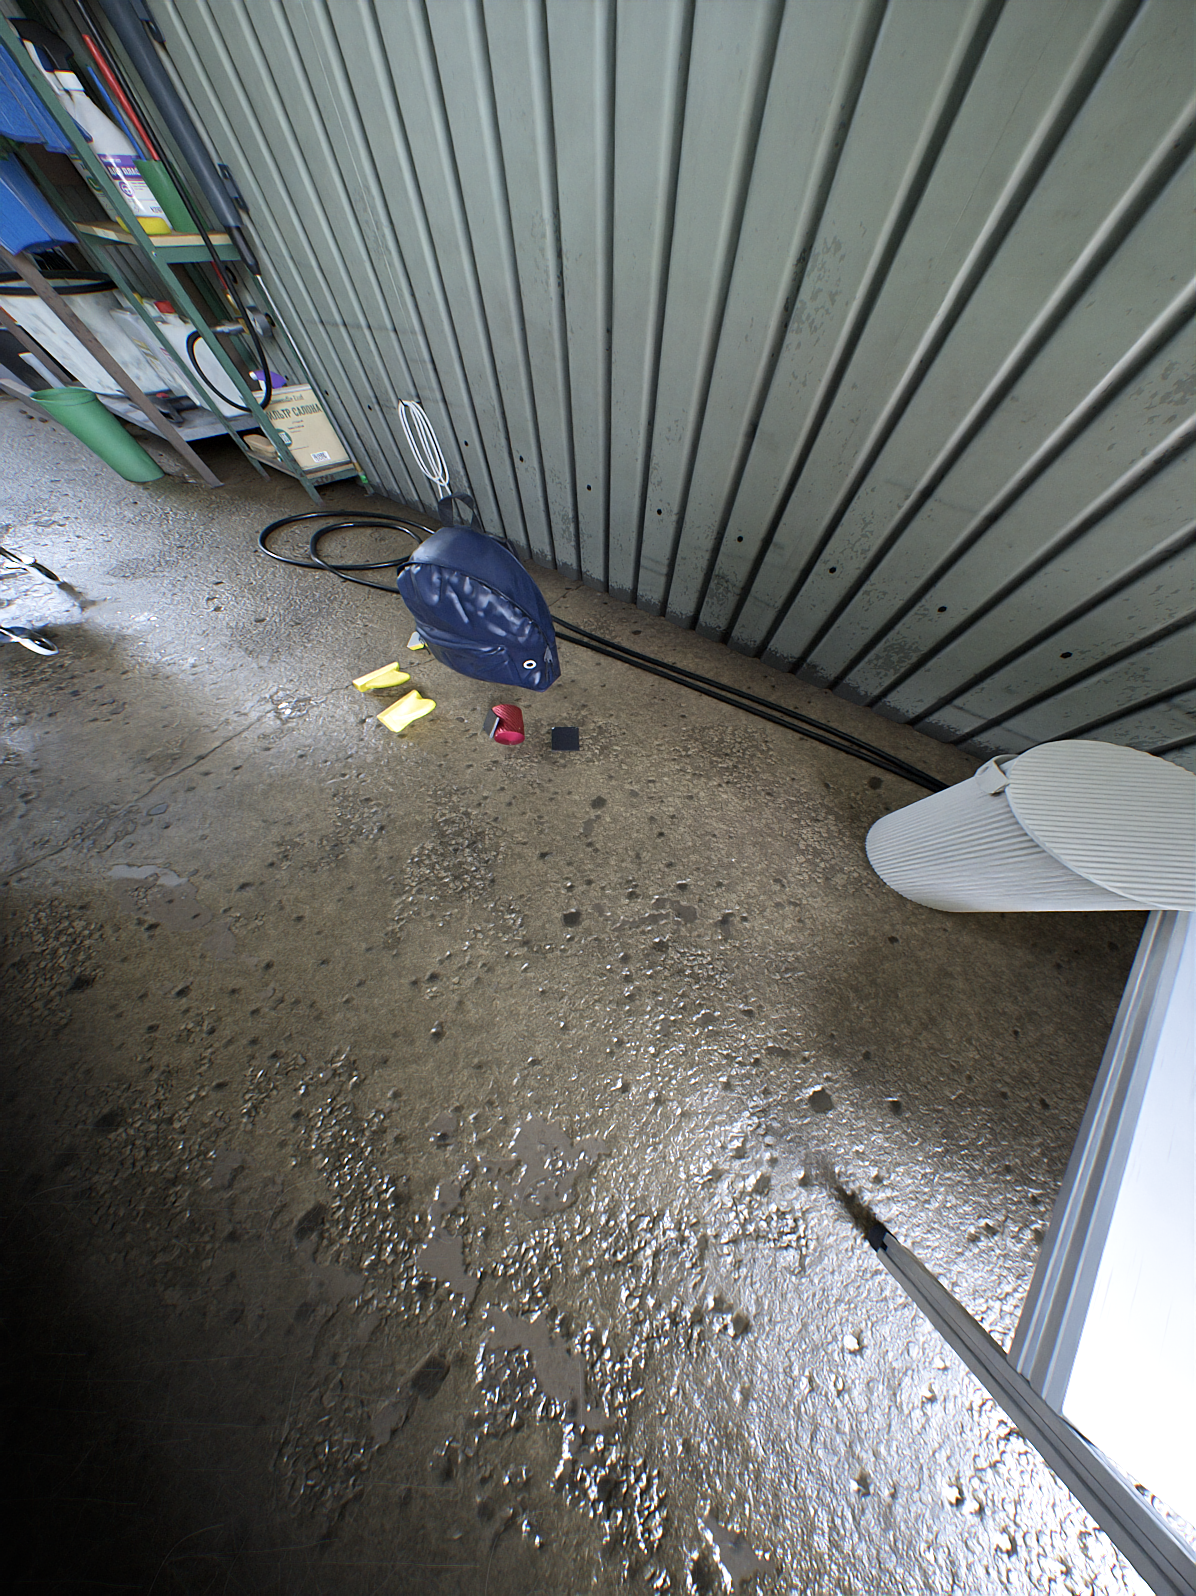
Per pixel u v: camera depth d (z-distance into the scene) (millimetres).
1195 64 320
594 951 686
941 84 381
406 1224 507
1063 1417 312
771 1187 536
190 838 771
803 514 741
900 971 688
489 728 887
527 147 572
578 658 1080
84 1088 568
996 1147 565
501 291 738
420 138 633
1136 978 519
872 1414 441
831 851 800
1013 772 524
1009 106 371
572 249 633
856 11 377
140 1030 606
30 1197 509
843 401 591
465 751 902
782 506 761
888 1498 413
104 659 1017
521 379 851
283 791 831
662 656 1094
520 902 729
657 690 1024
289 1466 413
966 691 836
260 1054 595
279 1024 615
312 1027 615
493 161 608
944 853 615
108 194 839
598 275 641
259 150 788
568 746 911
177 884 723
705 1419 436
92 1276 476
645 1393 443
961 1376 457
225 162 848
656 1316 474
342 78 634
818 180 463
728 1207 524
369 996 639
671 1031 627
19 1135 539
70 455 1624
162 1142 540
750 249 528
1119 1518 269
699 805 847
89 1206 507
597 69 487
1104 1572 396
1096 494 523
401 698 890
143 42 717
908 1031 638
